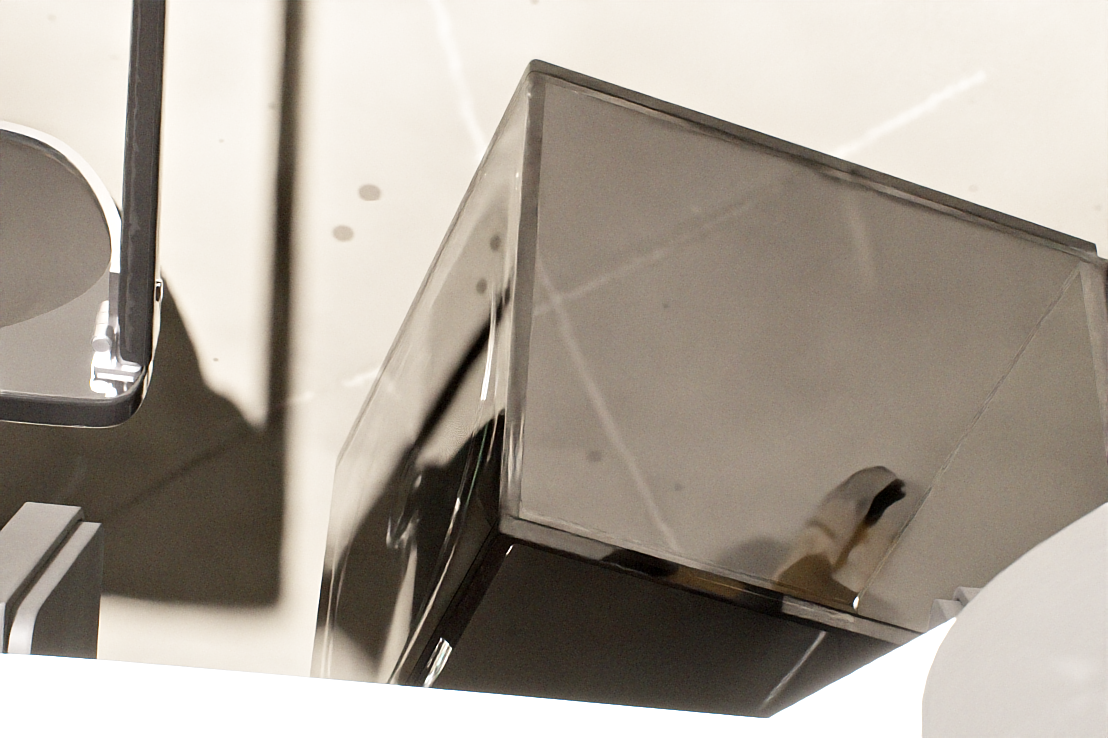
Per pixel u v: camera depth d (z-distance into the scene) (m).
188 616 0.410
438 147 0.345
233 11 0.332
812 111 0.339
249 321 0.367
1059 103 0.336
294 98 0.341
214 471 0.388
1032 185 0.346
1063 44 0.330
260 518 0.394
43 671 0.183
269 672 0.418
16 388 0.311
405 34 0.333
